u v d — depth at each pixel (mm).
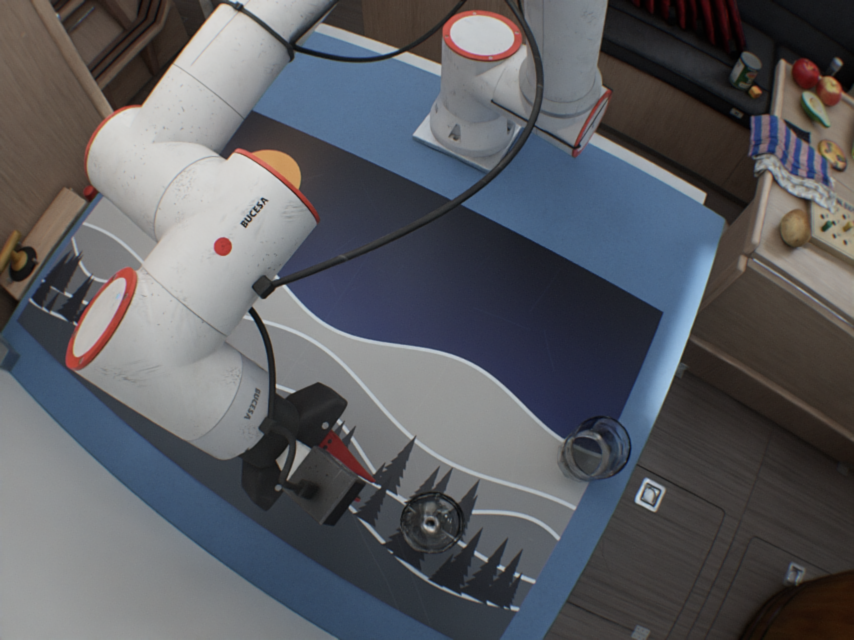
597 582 1405
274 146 955
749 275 1010
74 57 861
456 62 759
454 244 877
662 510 1472
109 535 504
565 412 778
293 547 714
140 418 780
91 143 374
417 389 794
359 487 387
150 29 1836
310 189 919
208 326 345
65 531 425
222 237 338
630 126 1871
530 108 724
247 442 386
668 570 1404
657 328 821
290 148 952
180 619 424
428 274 859
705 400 1589
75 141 988
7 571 279
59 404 788
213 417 364
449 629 670
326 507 372
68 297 856
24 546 334
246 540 718
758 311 1082
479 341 819
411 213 898
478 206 903
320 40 1059
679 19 1544
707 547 1420
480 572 699
